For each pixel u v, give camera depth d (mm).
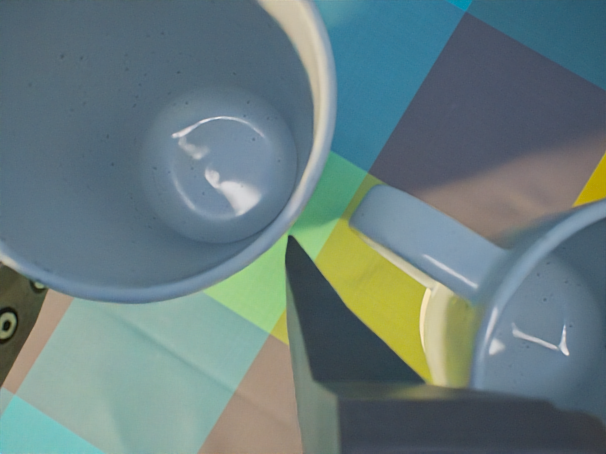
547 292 177
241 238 176
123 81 151
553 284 177
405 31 188
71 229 121
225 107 183
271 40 128
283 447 185
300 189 93
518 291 178
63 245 112
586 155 184
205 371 187
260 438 186
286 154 180
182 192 184
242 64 157
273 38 125
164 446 187
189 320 188
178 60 157
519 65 186
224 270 93
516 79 186
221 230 181
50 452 189
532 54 186
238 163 183
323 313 89
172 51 151
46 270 95
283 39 120
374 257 186
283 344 187
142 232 154
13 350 114
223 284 188
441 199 186
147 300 93
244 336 187
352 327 85
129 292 94
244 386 187
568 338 176
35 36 115
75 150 141
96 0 120
